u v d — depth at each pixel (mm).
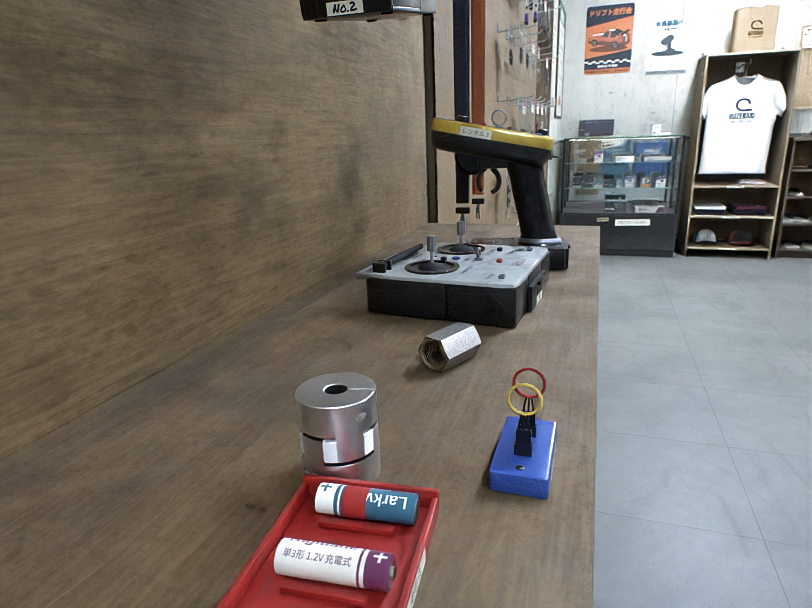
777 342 2644
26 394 338
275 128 578
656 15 4320
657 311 3144
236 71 511
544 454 290
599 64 4539
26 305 334
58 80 345
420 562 225
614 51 4479
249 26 526
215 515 270
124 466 314
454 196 1290
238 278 533
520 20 2089
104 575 235
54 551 250
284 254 610
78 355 371
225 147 503
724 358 2487
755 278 3731
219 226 502
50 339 351
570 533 250
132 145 403
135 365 418
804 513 1491
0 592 228
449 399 379
